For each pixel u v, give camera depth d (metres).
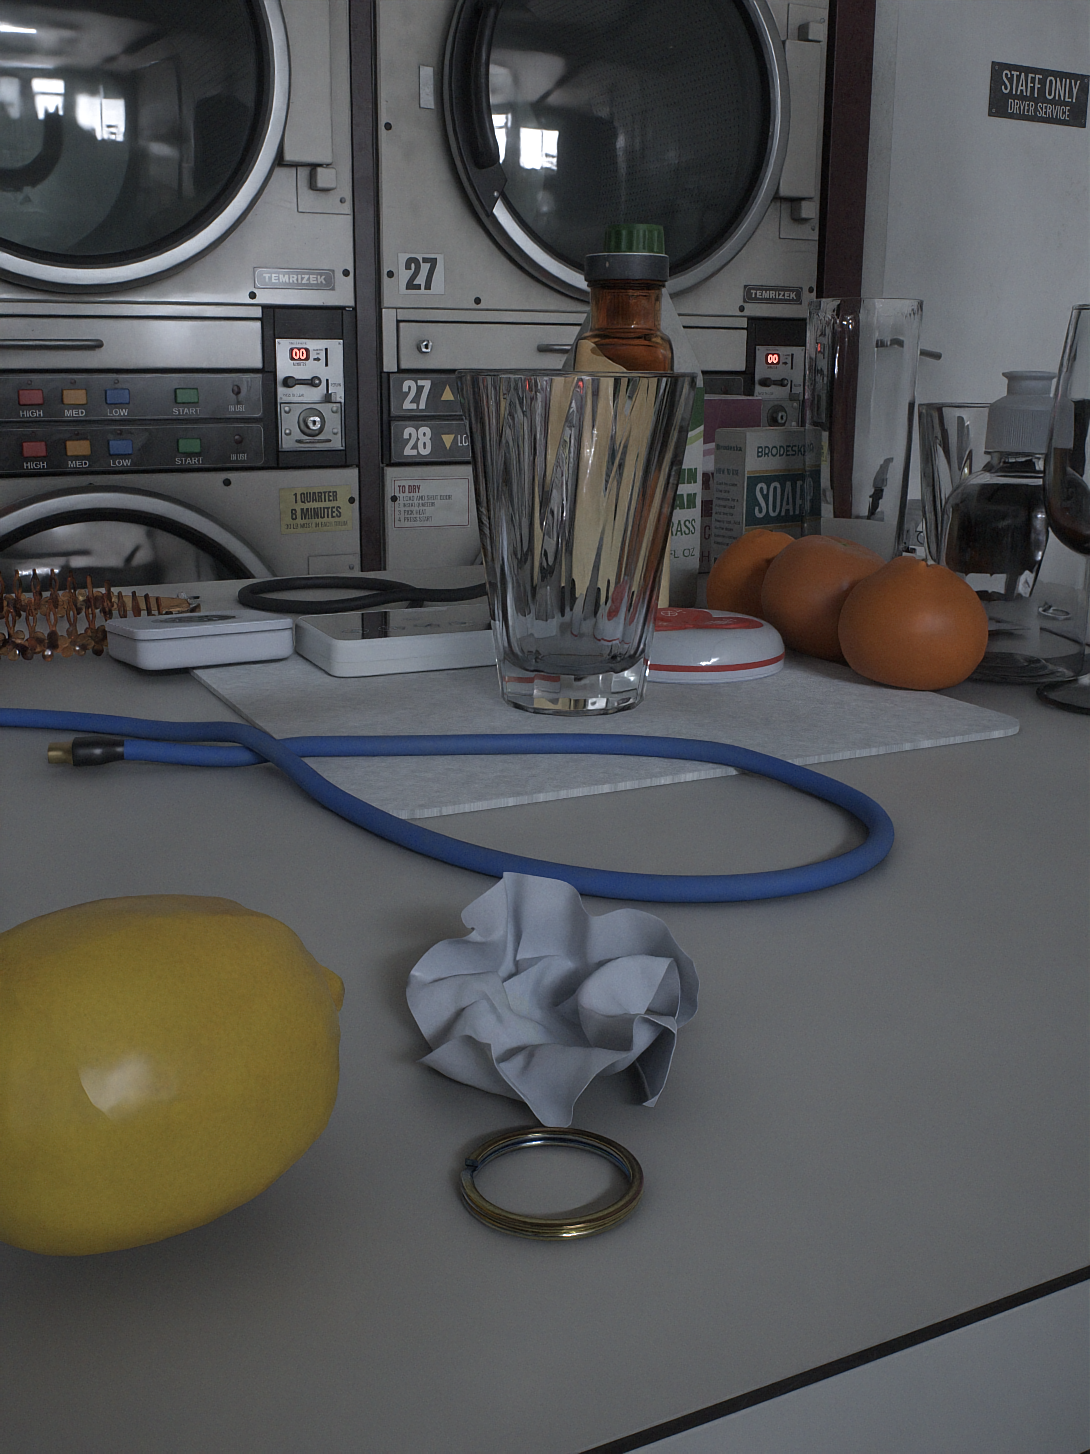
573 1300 0.205
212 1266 0.212
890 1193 0.232
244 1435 0.178
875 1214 0.227
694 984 0.284
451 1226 0.223
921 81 2.642
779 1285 0.209
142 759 0.470
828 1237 0.221
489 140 2.093
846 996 0.306
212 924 0.212
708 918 0.349
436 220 2.197
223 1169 0.201
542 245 2.238
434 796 0.437
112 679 0.608
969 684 0.609
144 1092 0.191
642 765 0.472
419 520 2.297
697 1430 0.184
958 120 2.699
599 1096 0.263
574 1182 0.235
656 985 0.285
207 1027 0.199
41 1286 0.207
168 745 0.471
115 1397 0.185
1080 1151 0.245
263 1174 0.208
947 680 0.574
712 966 0.321
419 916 0.349
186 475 2.118
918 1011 0.299
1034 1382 0.213
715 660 0.591
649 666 0.594
